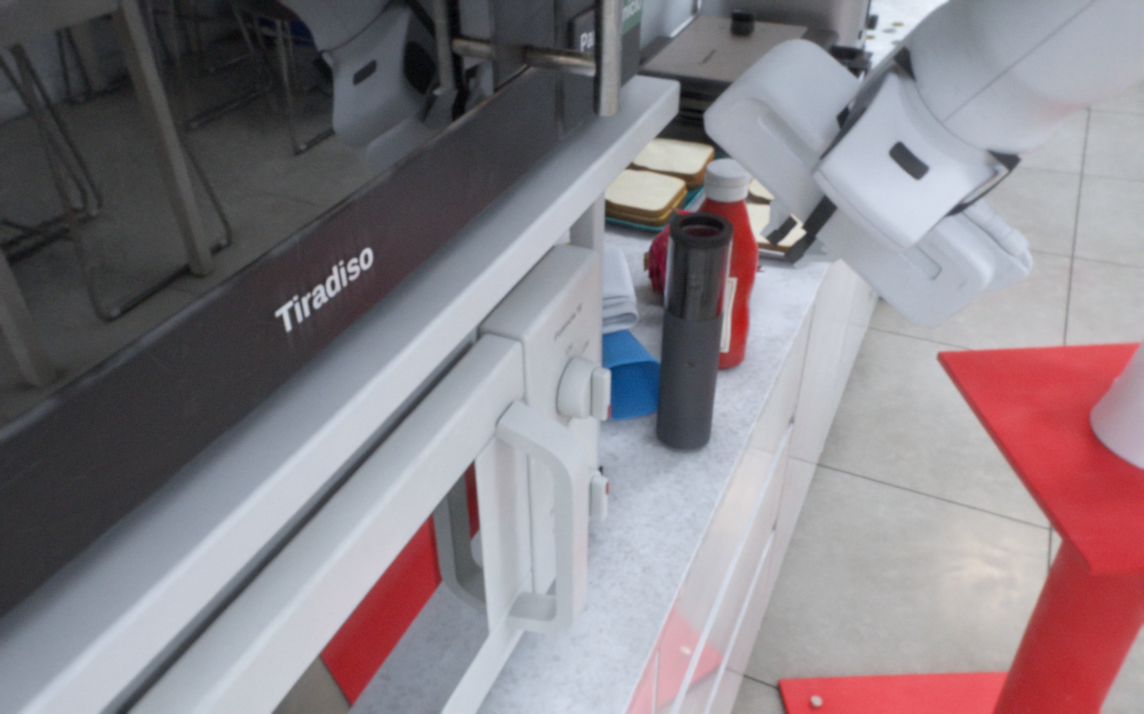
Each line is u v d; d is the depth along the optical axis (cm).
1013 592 185.0
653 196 120.5
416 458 46.5
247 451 32.0
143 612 27.1
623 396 91.8
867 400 232.0
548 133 46.7
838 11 153.5
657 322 102.6
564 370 62.1
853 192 48.1
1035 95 44.2
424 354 38.0
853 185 48.0
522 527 62.0
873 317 261.5
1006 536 196.4
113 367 25.4
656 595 72.3
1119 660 118.4
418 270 41.6
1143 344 99.2
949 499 204.7
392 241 36.0
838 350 179.0
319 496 45.2
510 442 54.1
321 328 33.2
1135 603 111.7
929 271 58.1
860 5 153.9
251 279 29.3
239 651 37.6
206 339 28.2
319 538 42.2
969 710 163.4
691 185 126.9
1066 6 40.8
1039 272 279.4
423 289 40.3
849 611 180.7
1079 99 44.0
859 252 60.2
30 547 24.6
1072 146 348.4
